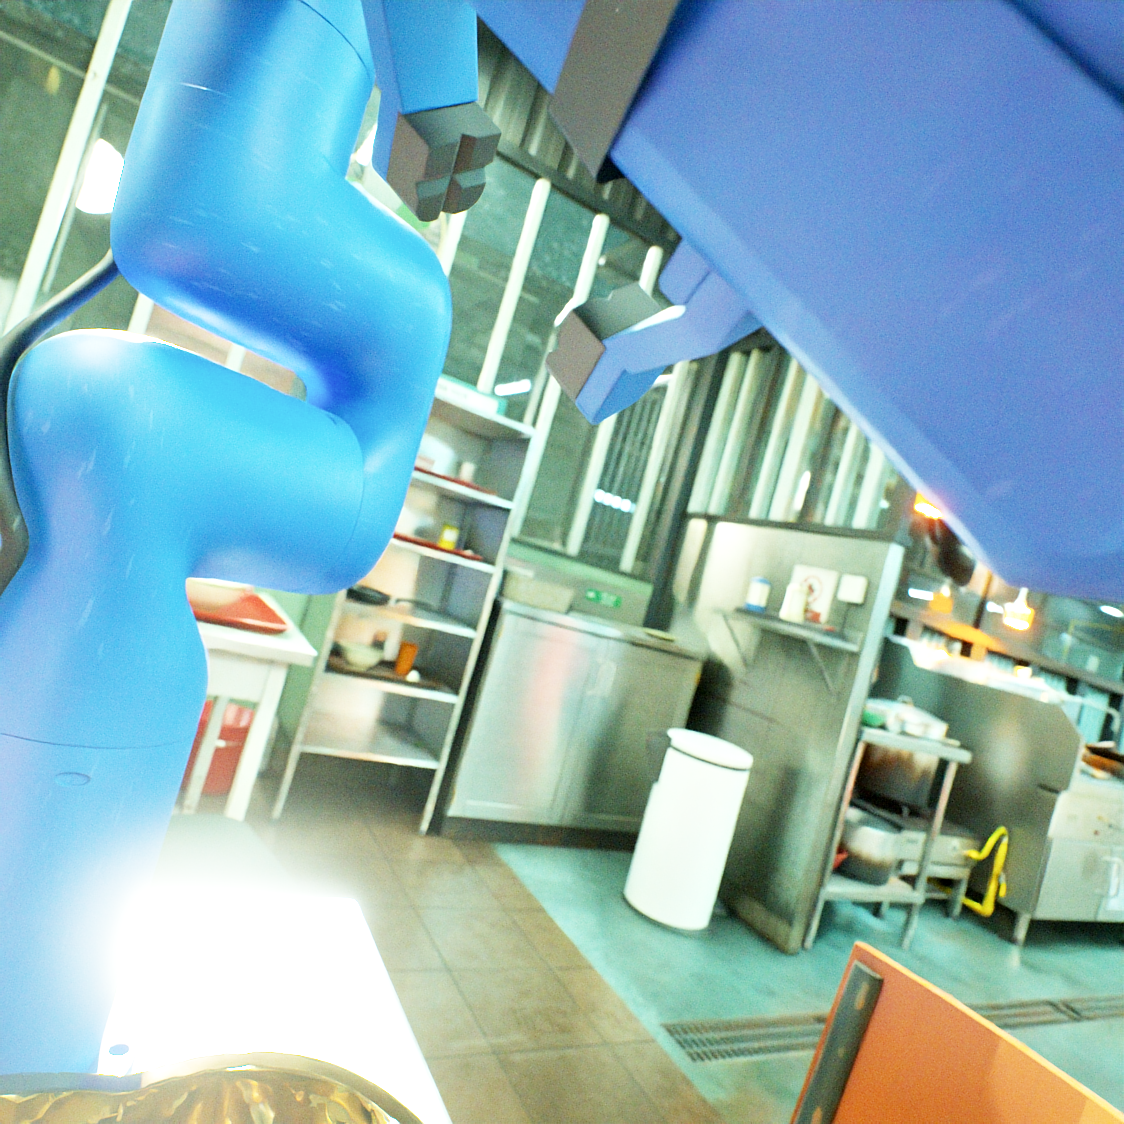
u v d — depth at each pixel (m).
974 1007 2.562
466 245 6.397
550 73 0.097
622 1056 1.715
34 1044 0.286
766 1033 2.004
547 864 2.715
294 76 0.303
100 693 0.282
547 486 4.793
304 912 0.507
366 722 2.913
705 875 2.492
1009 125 0.066
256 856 1.201
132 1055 0.331
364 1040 0.399
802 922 2.552
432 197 0.143
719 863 2.529
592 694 2.828
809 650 2.772
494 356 3.113
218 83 0.292
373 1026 0.412
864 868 2.851
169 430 0.282
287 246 0.309
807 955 2.578
